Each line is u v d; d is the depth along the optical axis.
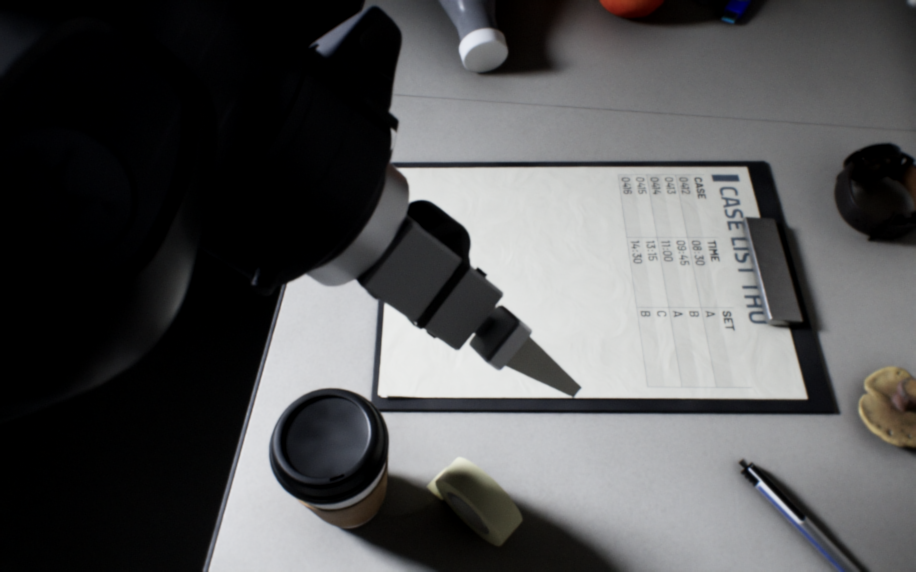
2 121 0.177
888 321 0.567
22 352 0.180
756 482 0.495
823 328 0.565
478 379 0.543
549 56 0.729
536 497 0.501
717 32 0.743
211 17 0.248
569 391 0.396
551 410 0.531
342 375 0.552
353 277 0.316
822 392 0.534
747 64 0.718
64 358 0.188
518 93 0.703
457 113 0.691
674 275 0.587
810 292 0.582
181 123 0.214
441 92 0.706
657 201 0.626
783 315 0.557
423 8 0.771
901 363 0.548
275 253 0.284
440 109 0.694
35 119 0.183
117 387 1.543
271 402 0.542
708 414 0.530
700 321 0.565
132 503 1.414
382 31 0.333
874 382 0.529
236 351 1.581
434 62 0.728
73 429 1.496
